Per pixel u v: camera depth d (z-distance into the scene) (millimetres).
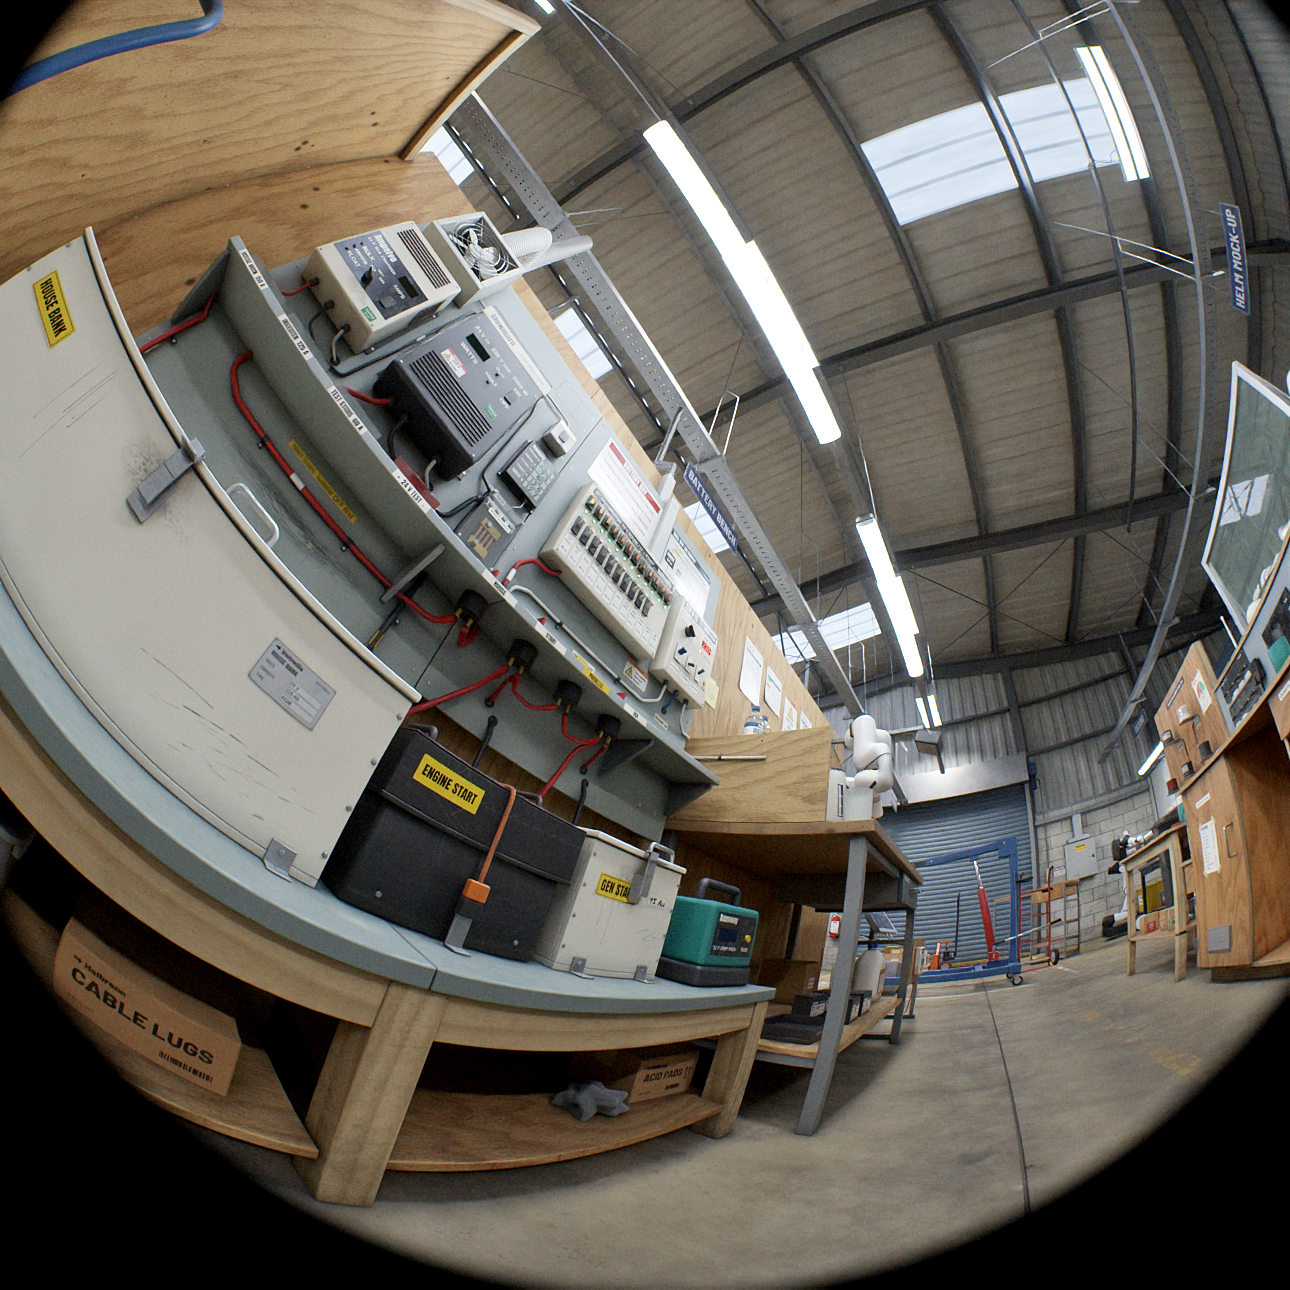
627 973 505
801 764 1144
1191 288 2348
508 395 1002
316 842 285
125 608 198
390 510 721
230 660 286
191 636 256
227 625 294
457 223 1012
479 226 1087
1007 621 6871
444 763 452
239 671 291
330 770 336
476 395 921
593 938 497
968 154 3035
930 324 4303
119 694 167
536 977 346
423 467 888
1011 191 3043
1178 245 2189
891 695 8336
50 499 131
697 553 1811
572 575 1118
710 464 2803
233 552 319
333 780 334
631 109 3928
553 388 1348
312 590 614
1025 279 3585
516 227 4453
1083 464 4358
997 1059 405
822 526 6935
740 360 5633
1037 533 5174
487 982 264
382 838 353
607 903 550
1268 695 355
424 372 812
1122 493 4418
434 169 1207
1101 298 3212
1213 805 501
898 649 8425
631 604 1265
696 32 3064
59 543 138
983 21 1858
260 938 139
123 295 351
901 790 5545
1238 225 595
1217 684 854
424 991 218
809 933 1810
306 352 556
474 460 875
